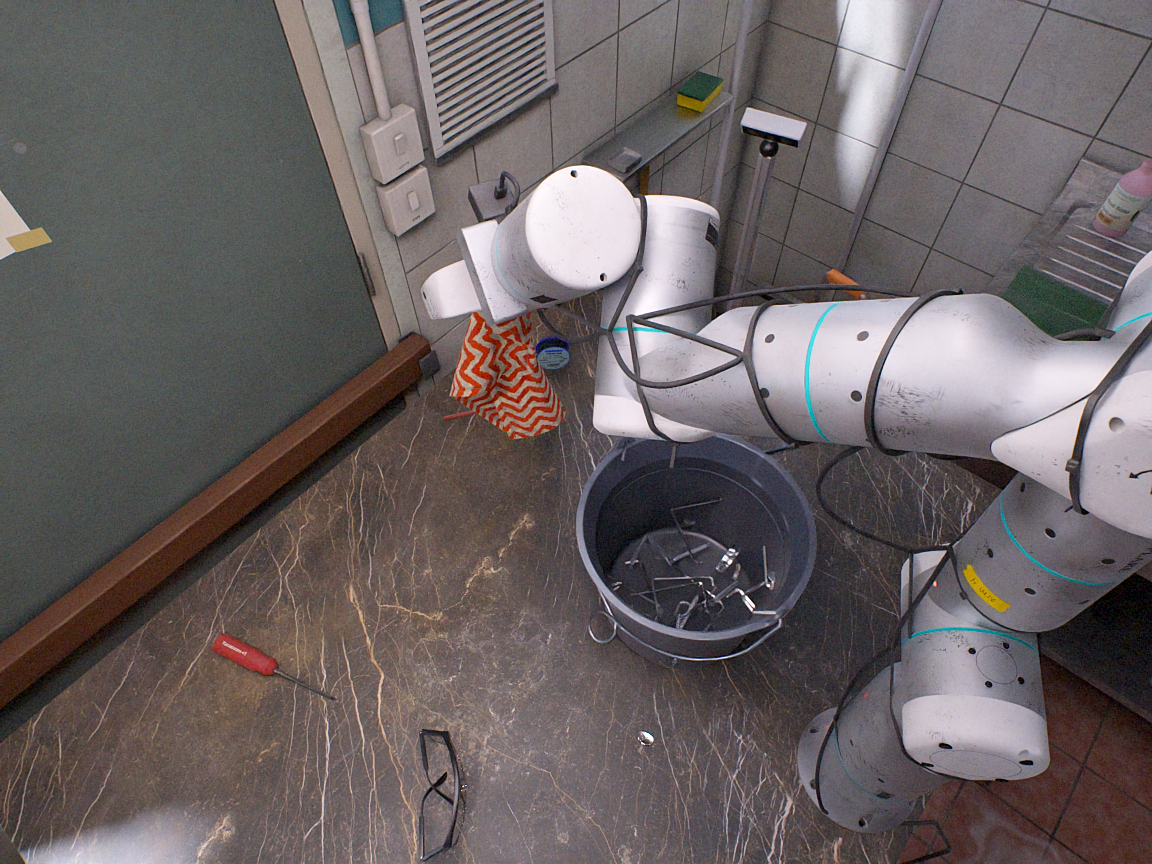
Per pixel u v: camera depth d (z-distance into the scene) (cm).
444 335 151.2
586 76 141.9
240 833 97.0
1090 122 152.7
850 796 92.1
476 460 130.9
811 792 98.2
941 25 159.6
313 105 101.1
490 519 123.9
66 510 105.0
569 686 107.6
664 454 107.4
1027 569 57.2
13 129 76.2
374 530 123.0
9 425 92.2
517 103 129.5
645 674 108.5
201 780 100.9
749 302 251.4
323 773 101.2
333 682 108.4
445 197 129.8
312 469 142.0
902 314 46.9
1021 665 66.5
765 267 236.6
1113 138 151.8
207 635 112.8
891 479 127.5
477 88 120.4
